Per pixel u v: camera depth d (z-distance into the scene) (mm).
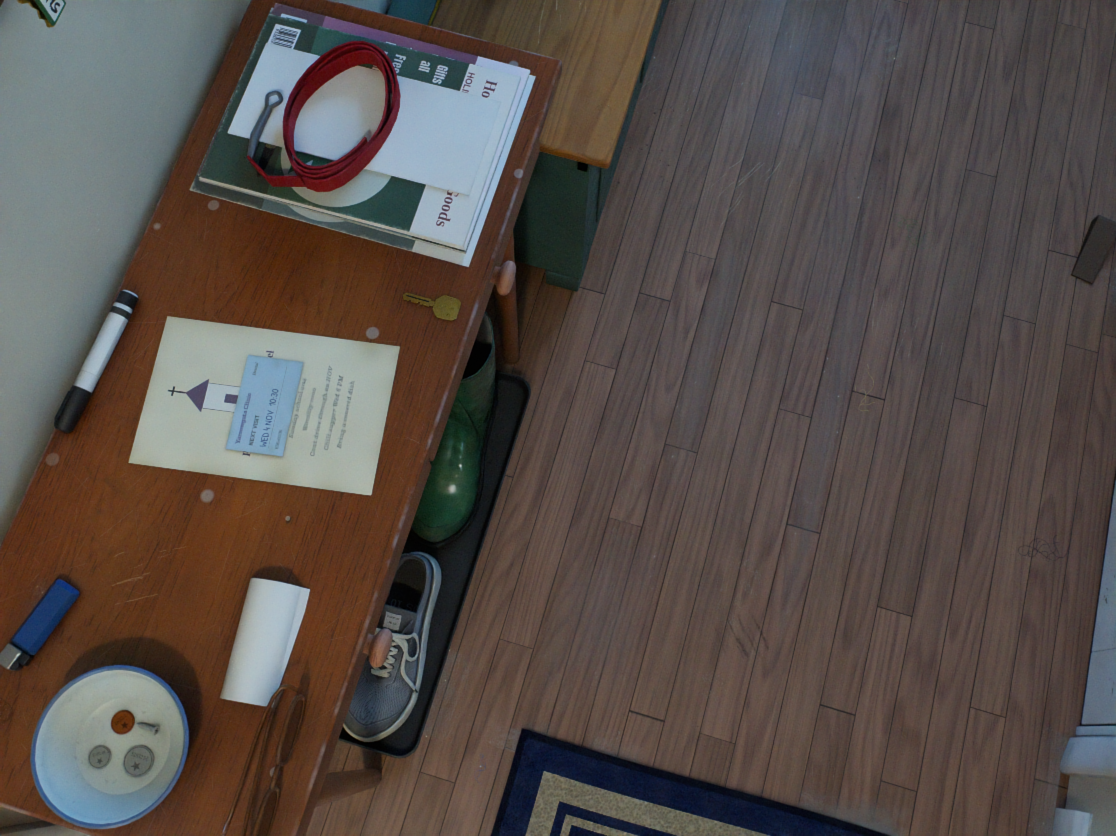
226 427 920
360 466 911
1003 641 1662
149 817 825
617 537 1704
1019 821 1583
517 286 1834
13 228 813
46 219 851
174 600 875
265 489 904
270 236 976
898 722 1623
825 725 1621
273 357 940
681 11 2009
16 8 747
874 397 1781
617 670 1642
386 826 1570
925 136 1933
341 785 1266
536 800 1577
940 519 1719
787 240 1867
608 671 1641
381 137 975
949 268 1854
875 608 1675
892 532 1712
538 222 1632
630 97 1422
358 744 1578
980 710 1630
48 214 852
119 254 976
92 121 875
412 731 1607
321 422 922
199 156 1000
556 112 1410
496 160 992
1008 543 1709
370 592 879
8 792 829
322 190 968
